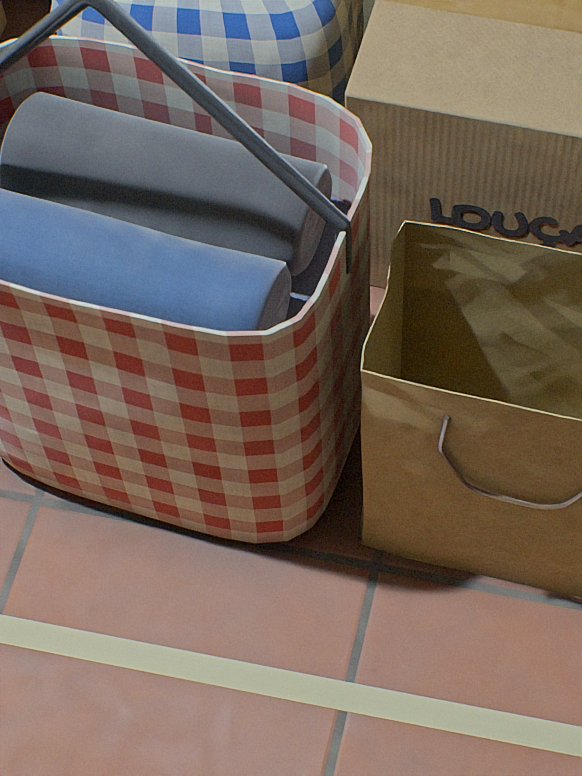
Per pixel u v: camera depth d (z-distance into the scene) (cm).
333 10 120.8
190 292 102.8
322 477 120.5
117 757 117.6
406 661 120.8
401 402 103.9
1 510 129.3
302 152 113.7
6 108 116.8
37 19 159.4
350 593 124.1
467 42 120.3
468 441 106.0
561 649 120.8
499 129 116.8
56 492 130.0
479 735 117.4
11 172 111.1
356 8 128.0
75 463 121.6
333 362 109.5
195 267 103.6
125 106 116.6
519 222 125.8
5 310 104.0
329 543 126.5
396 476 113.7
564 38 120.1
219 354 99.8
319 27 120.4
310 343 102.2
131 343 102.1
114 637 122.8
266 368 101.3
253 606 123.8
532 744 116.9
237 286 102.4
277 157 97.4
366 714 118.6
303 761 116.9
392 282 111.8
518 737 117.2
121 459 118.0
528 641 121.3
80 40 111.5
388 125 119.8
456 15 121.9
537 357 119.6
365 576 124.8
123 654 122.0
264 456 112.2
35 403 114.8
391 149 122.3
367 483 116.7
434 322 119.4
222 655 121.7
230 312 101.9
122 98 115.9
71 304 99.7
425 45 120.3
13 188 111.9
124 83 114.3
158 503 123.2
